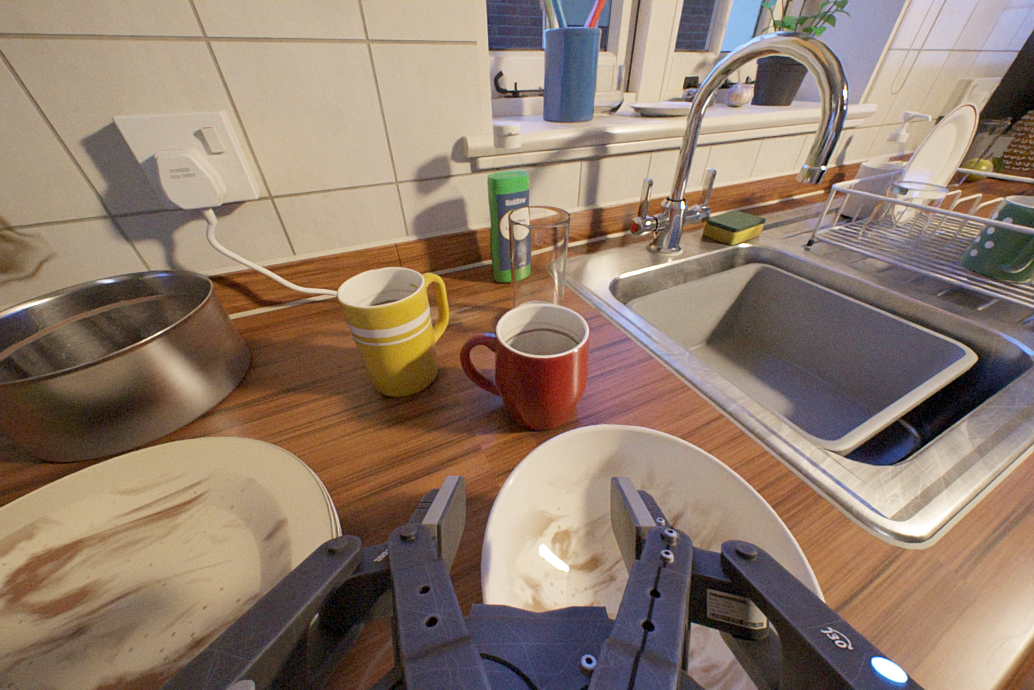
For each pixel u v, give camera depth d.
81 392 0.273
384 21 0.400
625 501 0.126
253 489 0.249
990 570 0.232
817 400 0.561
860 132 0.884
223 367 0.355
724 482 0.199
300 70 0.391
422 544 0.103
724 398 0.349
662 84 0.792
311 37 0.381
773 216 0.776
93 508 0.241
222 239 0.440
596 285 0.537
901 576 0.230
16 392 0.256
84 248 0.391
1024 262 0.457
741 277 0.634
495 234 0.505
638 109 0.660
